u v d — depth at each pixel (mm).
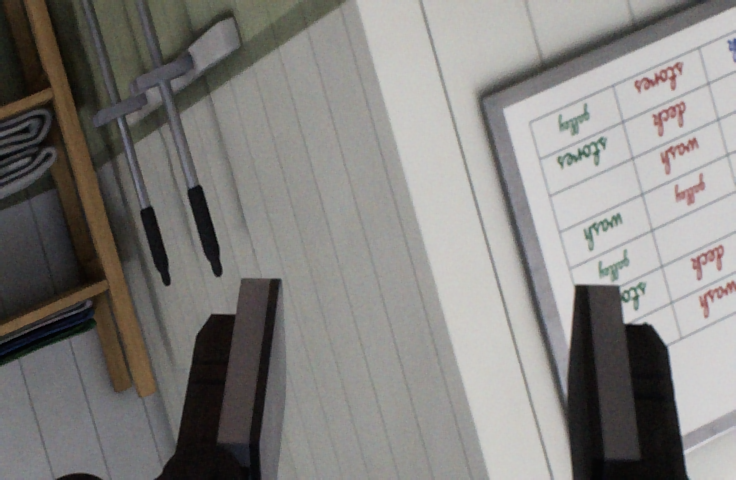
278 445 246
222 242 2696
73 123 3292
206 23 2402
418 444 2019
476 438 1818
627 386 217
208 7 2367
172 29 2608
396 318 1962
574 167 1822
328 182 2063
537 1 1830
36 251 3622
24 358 3615
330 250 2138
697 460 1869
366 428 2213
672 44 1849
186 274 3039
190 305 3084
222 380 234
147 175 3120
